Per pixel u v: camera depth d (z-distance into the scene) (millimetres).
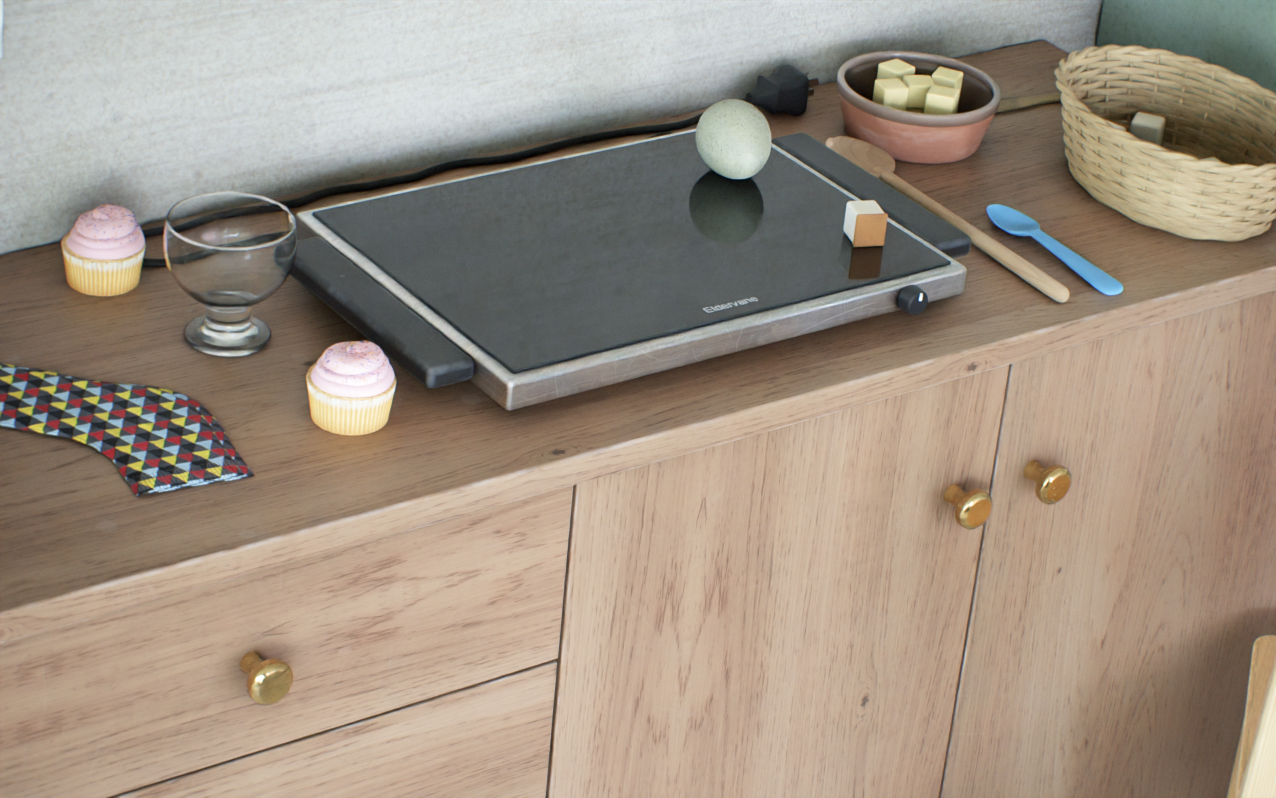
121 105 2423
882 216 2462
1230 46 2890
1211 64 2761
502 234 2433
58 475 2141
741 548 2390
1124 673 2755
